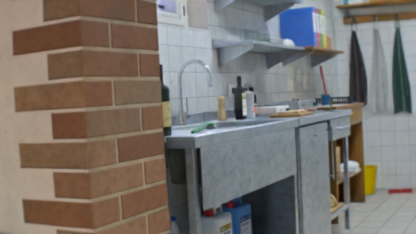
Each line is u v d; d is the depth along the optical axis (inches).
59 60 59.19
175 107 137.99
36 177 61.71
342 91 251.87
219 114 148.73
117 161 62.58
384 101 242.27
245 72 171.99
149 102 68.12
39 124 61.08
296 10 193.22
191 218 97.12
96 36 60.04
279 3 182.24
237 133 108.98
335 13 251.26
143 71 67.23
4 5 62.74
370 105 244.00
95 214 58.84
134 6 65.97
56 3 59.08
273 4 183.78
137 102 66.01
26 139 62.07
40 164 61.16
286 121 130.61
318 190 149.89
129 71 64.84
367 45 245.77
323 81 232.03
